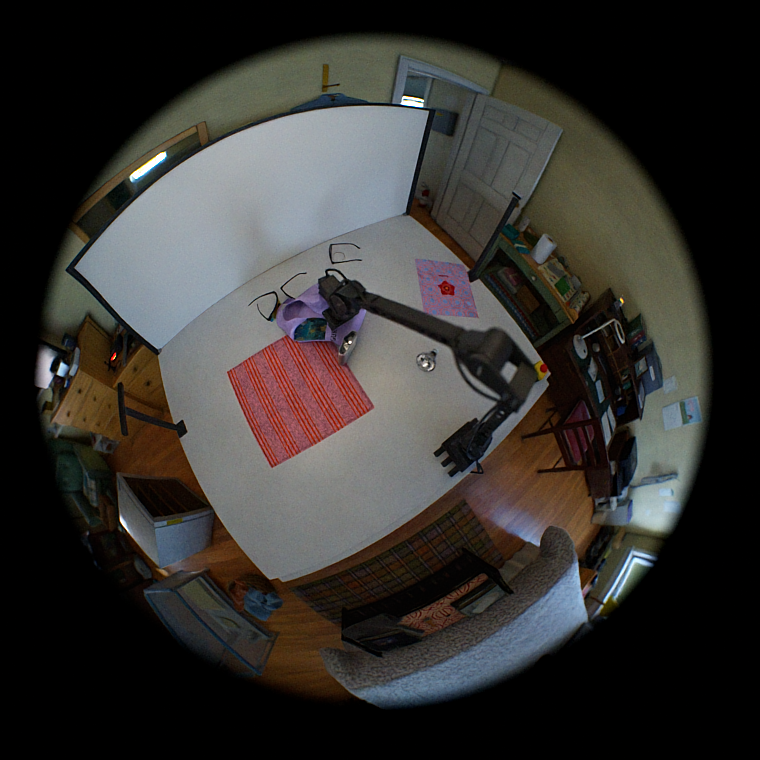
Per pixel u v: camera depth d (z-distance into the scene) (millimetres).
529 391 374
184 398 821
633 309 841
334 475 803
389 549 1388
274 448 807
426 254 1148
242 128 279
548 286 1283
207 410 821
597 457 1445
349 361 936
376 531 747
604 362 1175
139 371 959
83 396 443
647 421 835
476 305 1075
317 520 743
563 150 517
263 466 785
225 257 802
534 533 1435
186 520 896
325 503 767
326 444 835
